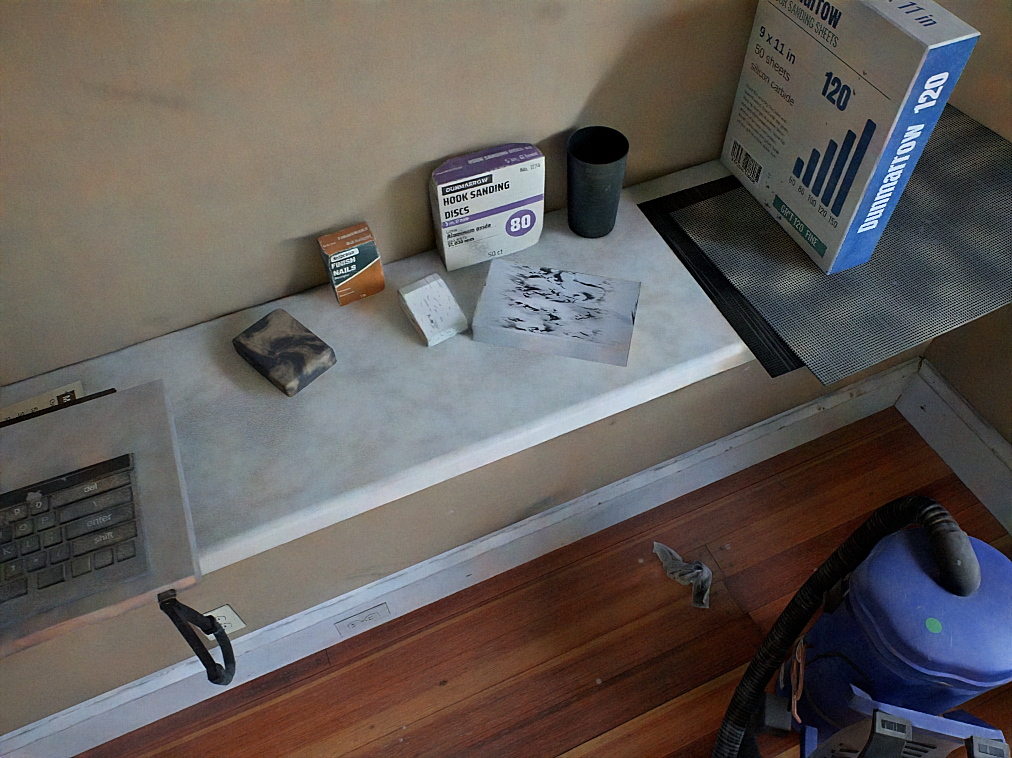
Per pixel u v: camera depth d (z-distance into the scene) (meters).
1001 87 1.224
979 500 1.910
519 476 1.542
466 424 0.811
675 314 0.895
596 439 1.559
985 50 1.137
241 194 0.805
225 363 0.866
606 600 1.781
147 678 1.520
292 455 0.793
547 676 1.683
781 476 1.962
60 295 0.807
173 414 0.826
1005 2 1.075
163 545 0.698
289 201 0.836
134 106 0.694
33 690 1.385
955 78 0.733
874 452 1.998
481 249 0.934
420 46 0.764
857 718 1.366
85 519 0.703
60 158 0.701
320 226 0.878
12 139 0.672
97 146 0.707
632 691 1.660
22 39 0.618
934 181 1.013
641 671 1.685
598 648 1.716
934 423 1.963
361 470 0.780
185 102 0.710
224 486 0.773
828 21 0.786
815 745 1.466
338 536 1.423
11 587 0.666
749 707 1.483
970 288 0.904
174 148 0.738
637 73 0.902
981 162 1.018
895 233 0.961
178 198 0.779
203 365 0.865
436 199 0.858
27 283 0.781
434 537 1.589
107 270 0.807
